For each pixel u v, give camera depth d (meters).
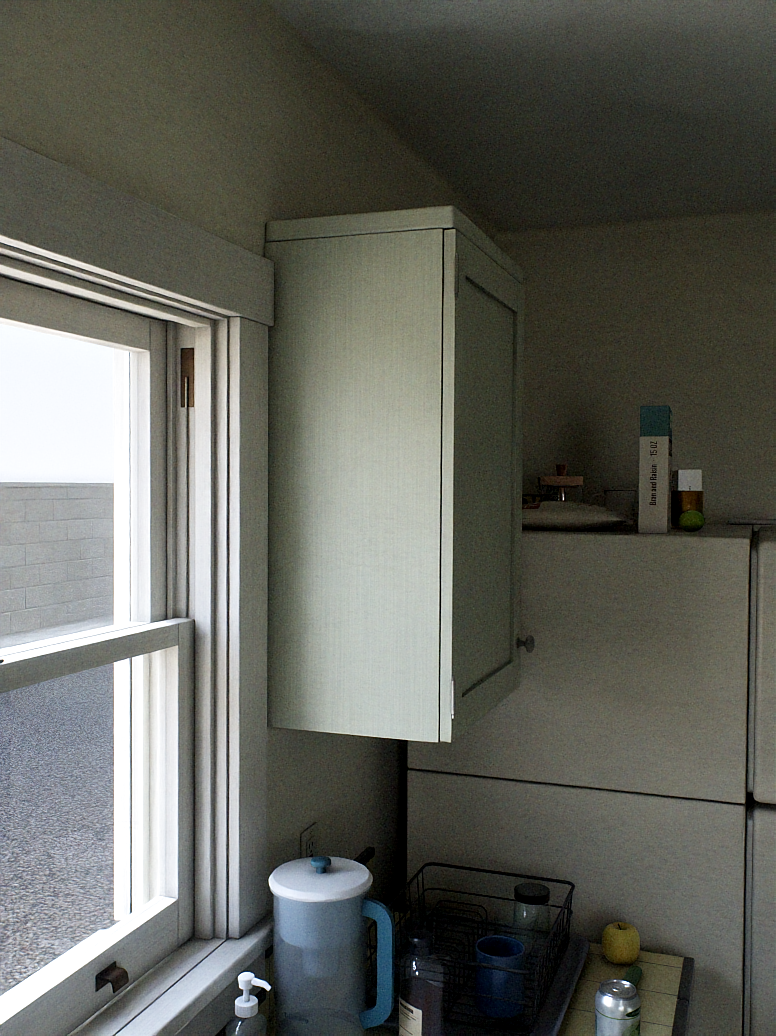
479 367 1.708
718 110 2.037
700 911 1.947
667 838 1.964
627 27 1.671
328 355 1.609
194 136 1.440
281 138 1.698
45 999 1.246
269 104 1.655
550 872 2.043
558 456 2.995
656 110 2.038
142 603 1.535
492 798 2.080
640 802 1.980
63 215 1.137
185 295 1.380
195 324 1.510
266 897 1.649
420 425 1.561
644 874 1.981
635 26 1.667
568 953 1.923
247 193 1.589
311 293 1.616
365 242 1.583
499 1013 1.637
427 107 2.029
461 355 1.576
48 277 1.182
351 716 1.613
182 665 1.528
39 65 1.132
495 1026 1.626
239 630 1.548
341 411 1.604
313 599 1.629
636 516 2.341
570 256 2.967
